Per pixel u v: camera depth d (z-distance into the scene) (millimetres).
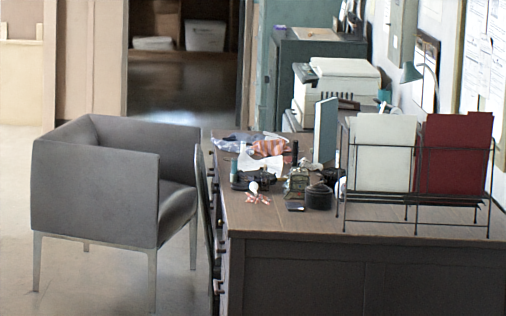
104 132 6062
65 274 5958
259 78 8257
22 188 7503
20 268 6026
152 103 10316
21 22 9196
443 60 5535
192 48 12792
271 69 7721
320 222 4210
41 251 6299
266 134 5531
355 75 6696
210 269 4772
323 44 7401
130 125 6045
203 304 5608
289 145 5372
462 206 4197
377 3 7295
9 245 6382
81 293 5702
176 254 6319
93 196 5494
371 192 4113
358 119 4037
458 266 4115
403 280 4132
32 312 5442
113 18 8958
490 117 4008
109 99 9053
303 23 8098
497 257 4096
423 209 4413
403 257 4111
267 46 8133
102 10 8952
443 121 4022
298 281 4149
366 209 4390
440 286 4129
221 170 4891
